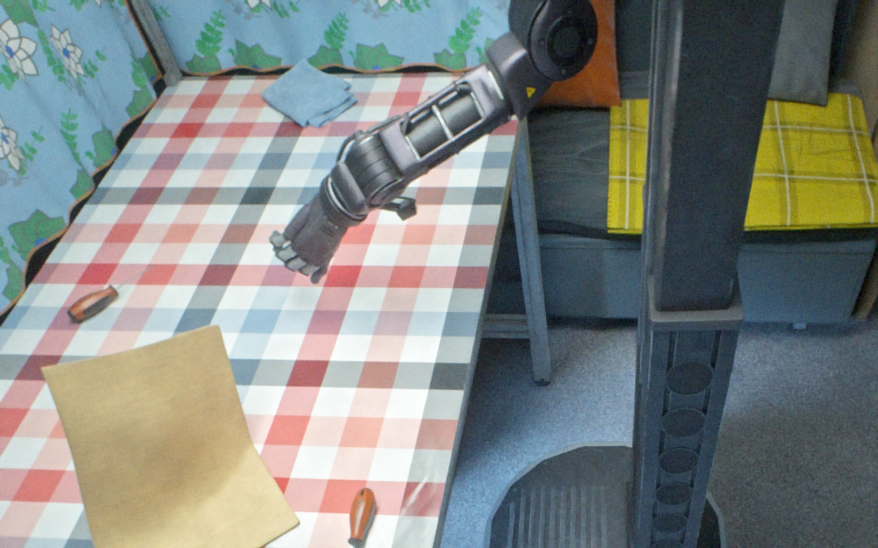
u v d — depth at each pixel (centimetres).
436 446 88.5
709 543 143.1
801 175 173.6
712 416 93.2
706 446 98.6
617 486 151.5
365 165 82.6
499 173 118.1
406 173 83.7
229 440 85.7
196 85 138.3
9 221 108.4
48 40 111.9
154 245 112.5
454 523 178.3
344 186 85.4
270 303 104.0
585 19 77.5
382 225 112.3
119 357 70.8
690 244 72.6
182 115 132.7
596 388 199.5
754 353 203.5
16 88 105.9
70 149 116.8
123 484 75.7
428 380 94.4
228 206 117.0
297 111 127.7
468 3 127.3
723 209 69.2
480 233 110.0
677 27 56.0
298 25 132.2
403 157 82.8
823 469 181.3
